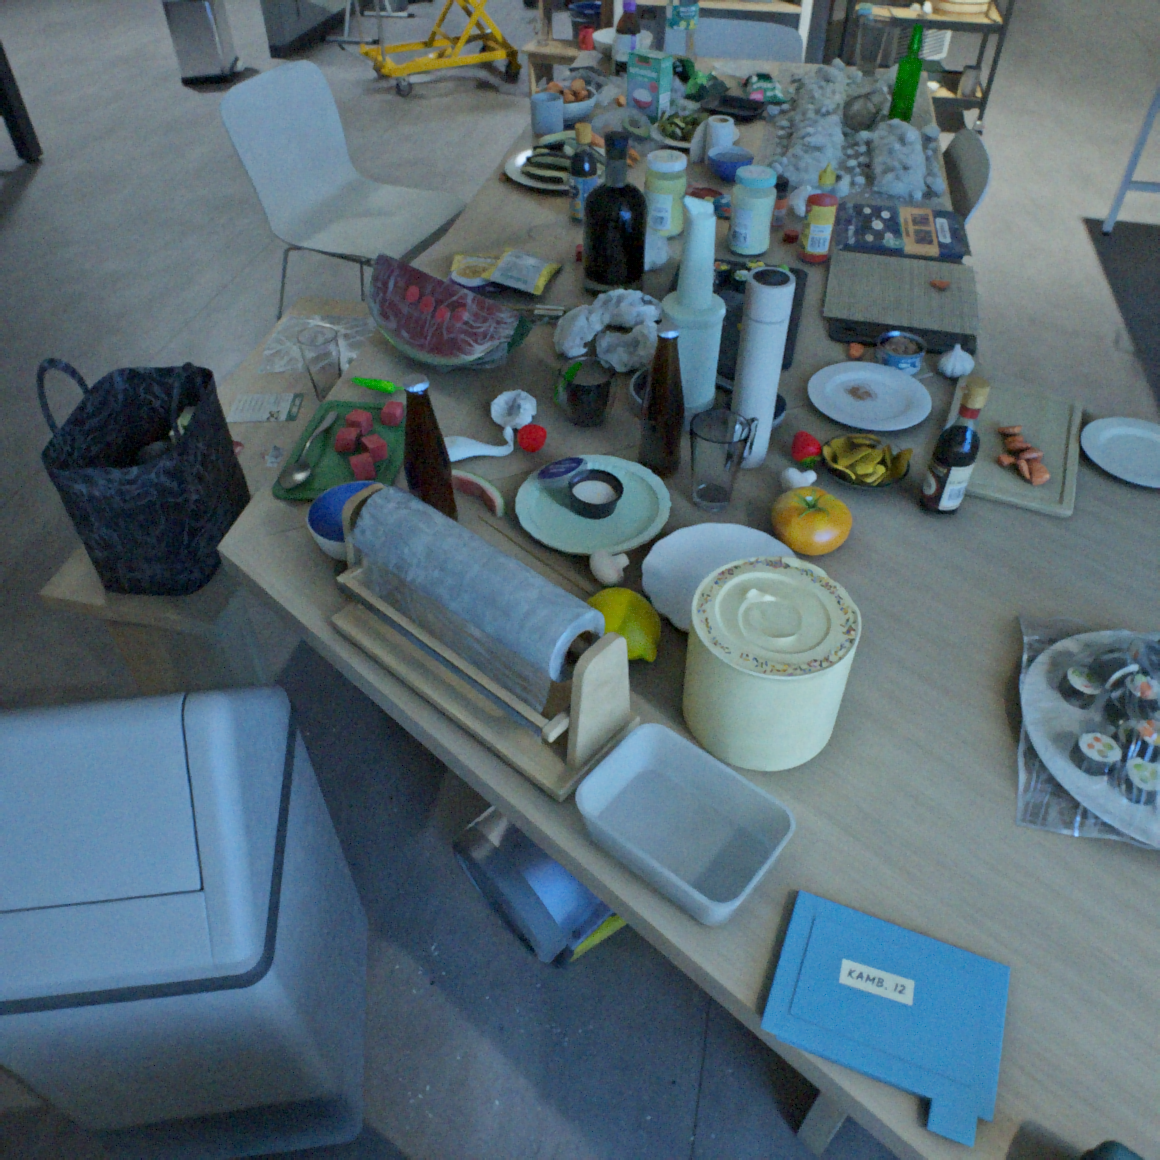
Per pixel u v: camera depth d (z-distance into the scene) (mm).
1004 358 2996
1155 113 3329
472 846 1407
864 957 821
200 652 1767
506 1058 1485
